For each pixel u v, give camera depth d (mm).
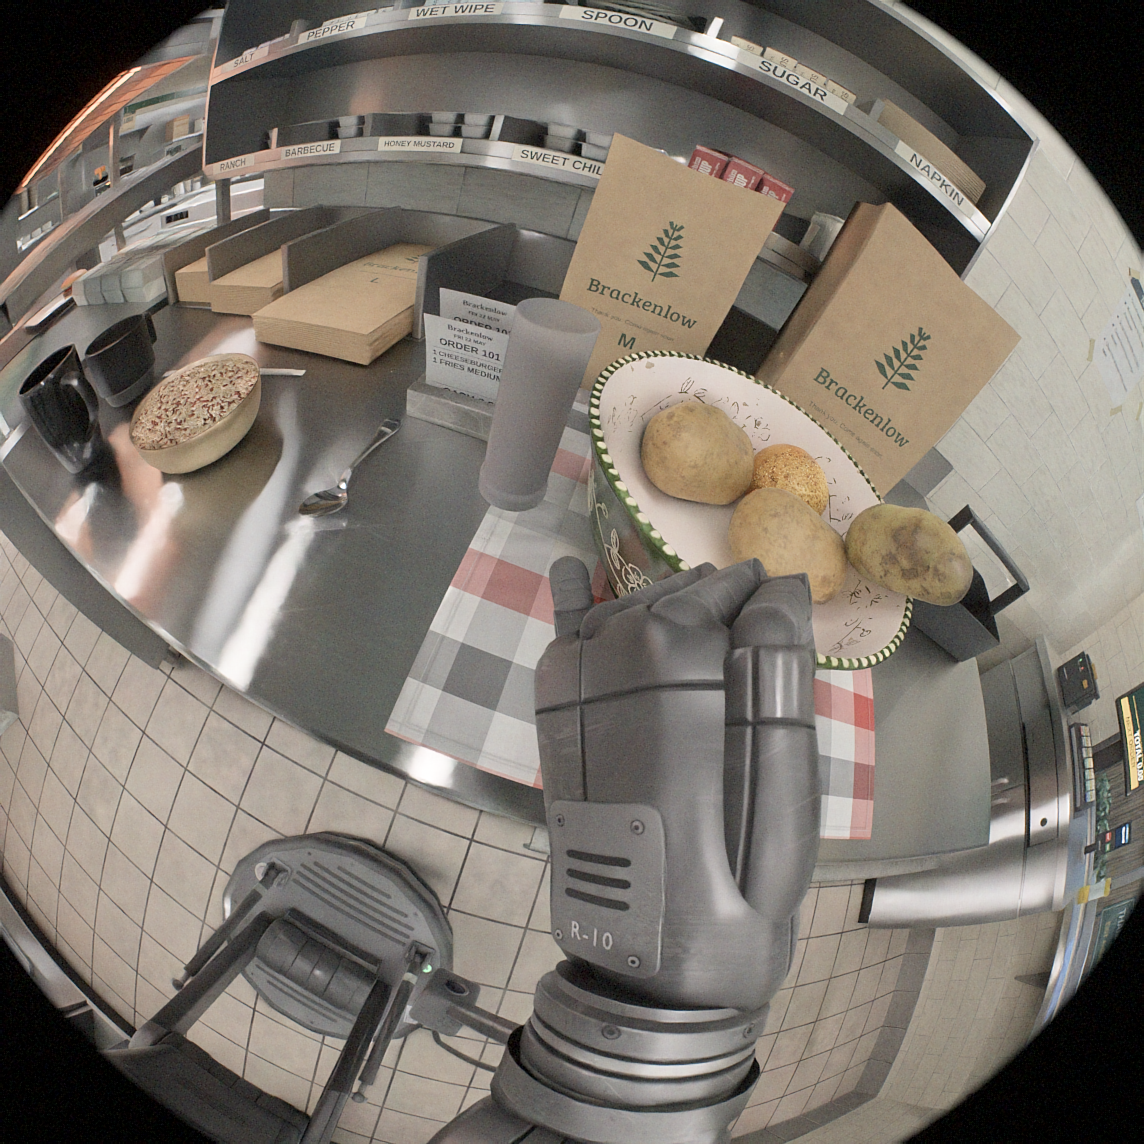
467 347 293
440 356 307
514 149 291
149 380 287
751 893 57
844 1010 669
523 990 701
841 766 273
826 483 289
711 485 288
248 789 797
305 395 336
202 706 857
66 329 306
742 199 231
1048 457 423
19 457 177
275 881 515
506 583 286
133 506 225
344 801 875
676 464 274
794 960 824
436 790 208
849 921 916
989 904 421
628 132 351
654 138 350
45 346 268
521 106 334
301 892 549
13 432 181
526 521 319
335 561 261
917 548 184
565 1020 50
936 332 222
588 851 78
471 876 862
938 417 279
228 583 228
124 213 191
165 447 209
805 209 367
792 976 785
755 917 55
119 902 399
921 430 299
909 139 140
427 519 298
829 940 870
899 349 256
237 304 375
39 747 475
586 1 119
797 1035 621
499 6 115
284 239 438
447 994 102
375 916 573
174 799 685
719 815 67
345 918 550
